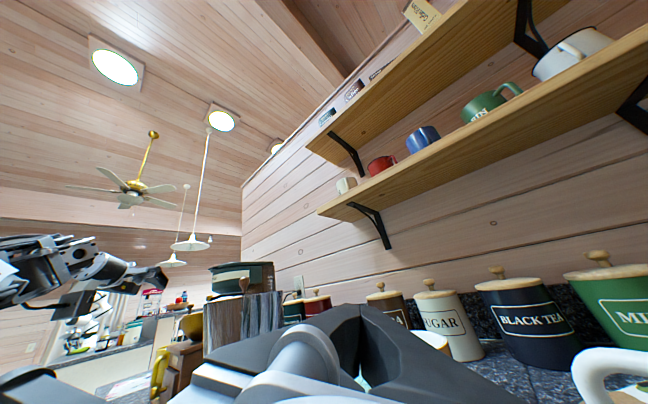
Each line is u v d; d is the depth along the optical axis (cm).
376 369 7.5
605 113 36.8
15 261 25.9
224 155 367.3
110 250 359.4
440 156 40.9
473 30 47.2
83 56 220.5
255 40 167.9
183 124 306.0
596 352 10.7
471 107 43.1
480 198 49.0
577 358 11.2
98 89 240.1
